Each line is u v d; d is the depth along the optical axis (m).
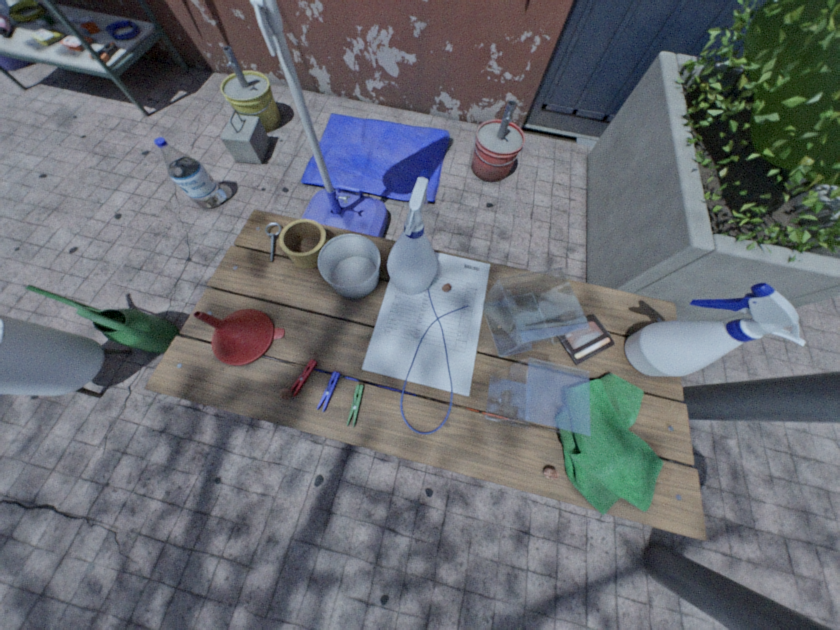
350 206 1.314
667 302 0.574
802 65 0.756
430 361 0.509
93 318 0.890
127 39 1.556
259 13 0.602
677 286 0.993
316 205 1.316
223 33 1.627
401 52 1.501
